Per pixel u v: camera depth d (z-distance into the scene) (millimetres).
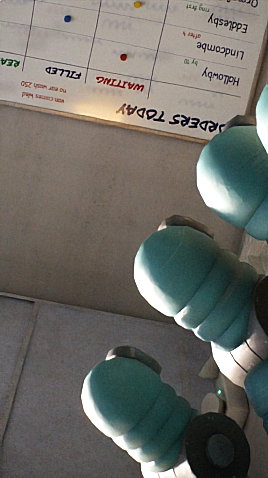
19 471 2056
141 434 103
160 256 103
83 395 106
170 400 106
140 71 2647
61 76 2659
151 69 2643
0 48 2625
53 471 2086
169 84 2662
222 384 2365
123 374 104
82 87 2672
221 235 2890
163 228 109
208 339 105
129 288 2982
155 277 103
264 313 101
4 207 2866
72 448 2201
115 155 2780
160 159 2782
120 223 2880
